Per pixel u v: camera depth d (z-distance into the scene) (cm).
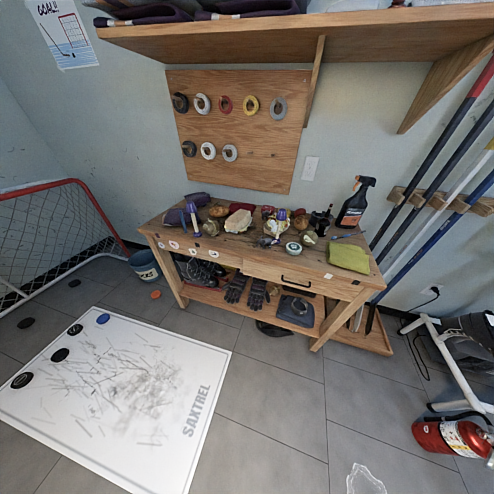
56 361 97.6
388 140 68.2
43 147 123.5
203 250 77.9
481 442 60.6
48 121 111.2
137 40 50.0
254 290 110.7
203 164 96.2
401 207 76.7
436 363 107.9
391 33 38.1
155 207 133.7
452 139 62.9
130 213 147.9
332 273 60.2
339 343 114.9
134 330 115.0
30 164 119.4
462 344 97.8
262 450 76.5
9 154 109.9
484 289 96.7
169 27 44.2
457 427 66.5
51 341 107.8
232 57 59.9
